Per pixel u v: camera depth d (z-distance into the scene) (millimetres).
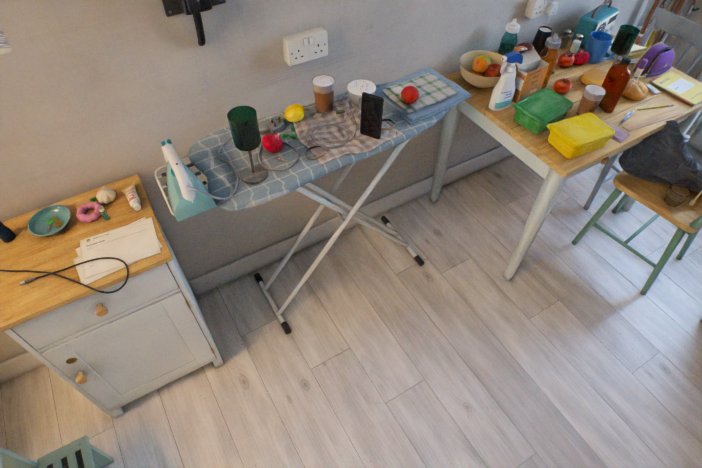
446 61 1903
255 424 1722
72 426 1705
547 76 1929
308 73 1585
